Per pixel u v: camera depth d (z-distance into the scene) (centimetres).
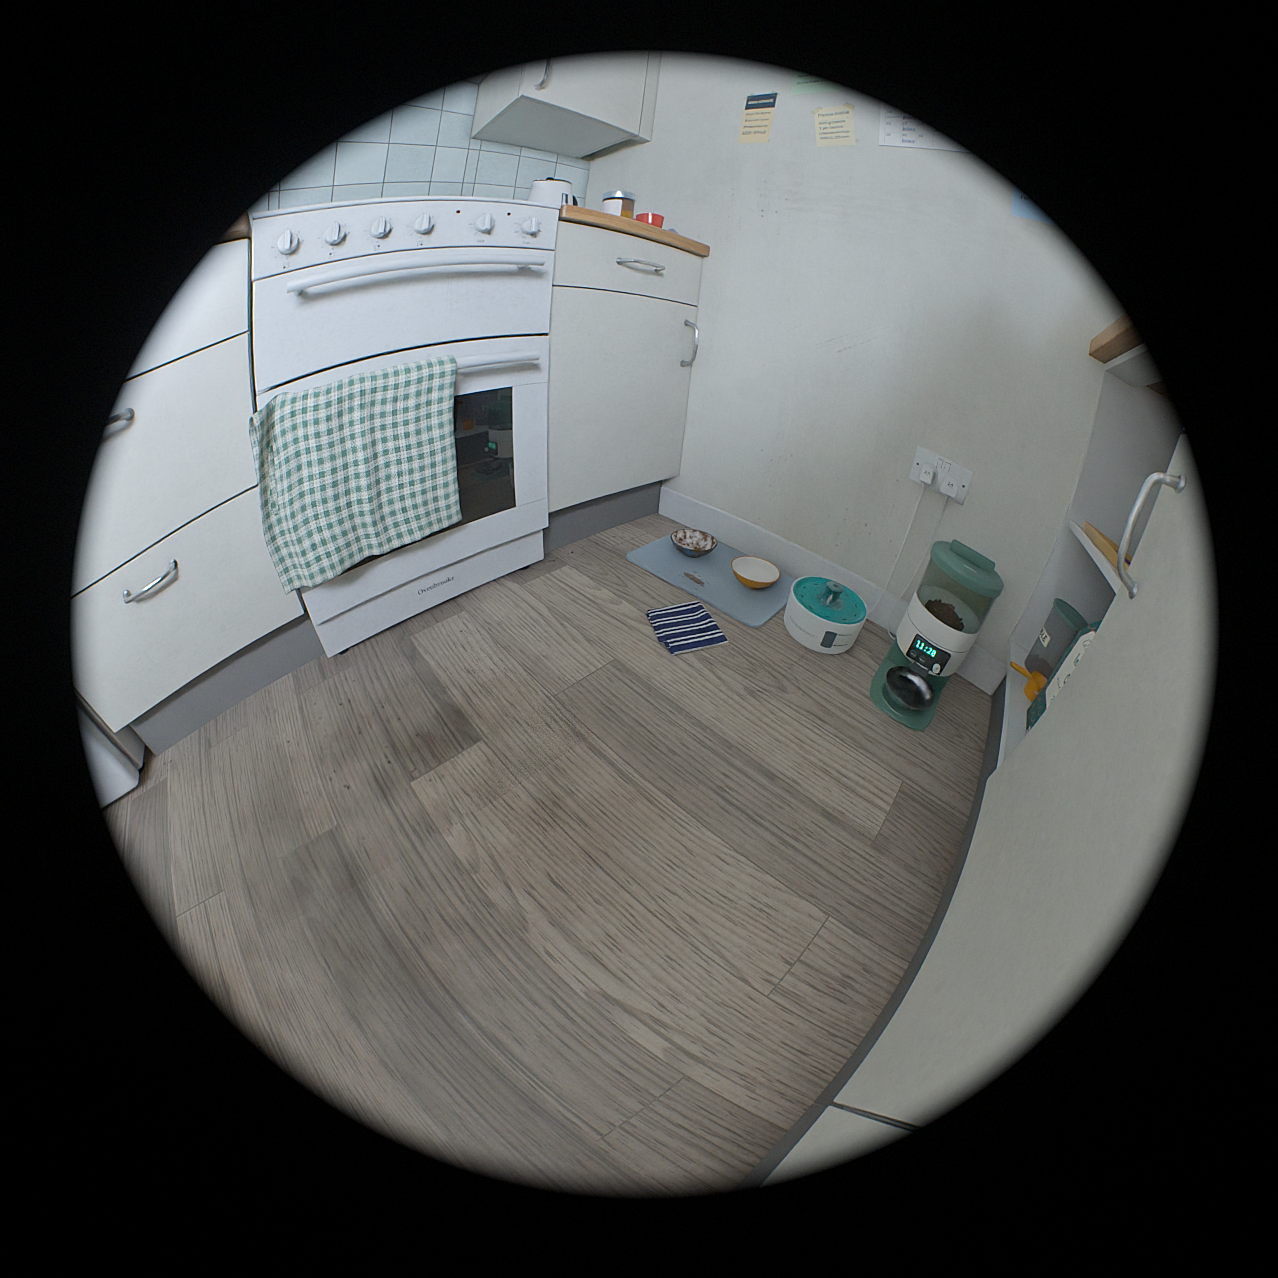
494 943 38.9
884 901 44.4
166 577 31.8
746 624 94.0
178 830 30.9
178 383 22.2
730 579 108.8
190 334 19.7
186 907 22.1
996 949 16.1
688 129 54.1
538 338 68.5
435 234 40.1
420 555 75.6
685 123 52.7
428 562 77.8
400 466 57.6
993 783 40.7
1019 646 68.9
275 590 54.6
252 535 46.7
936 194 33.5
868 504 89.7
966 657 82.4
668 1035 30.9
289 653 66.8
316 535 50.7
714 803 59.1
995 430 58.1
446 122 39.9
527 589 98.8
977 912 23.4
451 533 78.8
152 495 26.1
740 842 53.9
